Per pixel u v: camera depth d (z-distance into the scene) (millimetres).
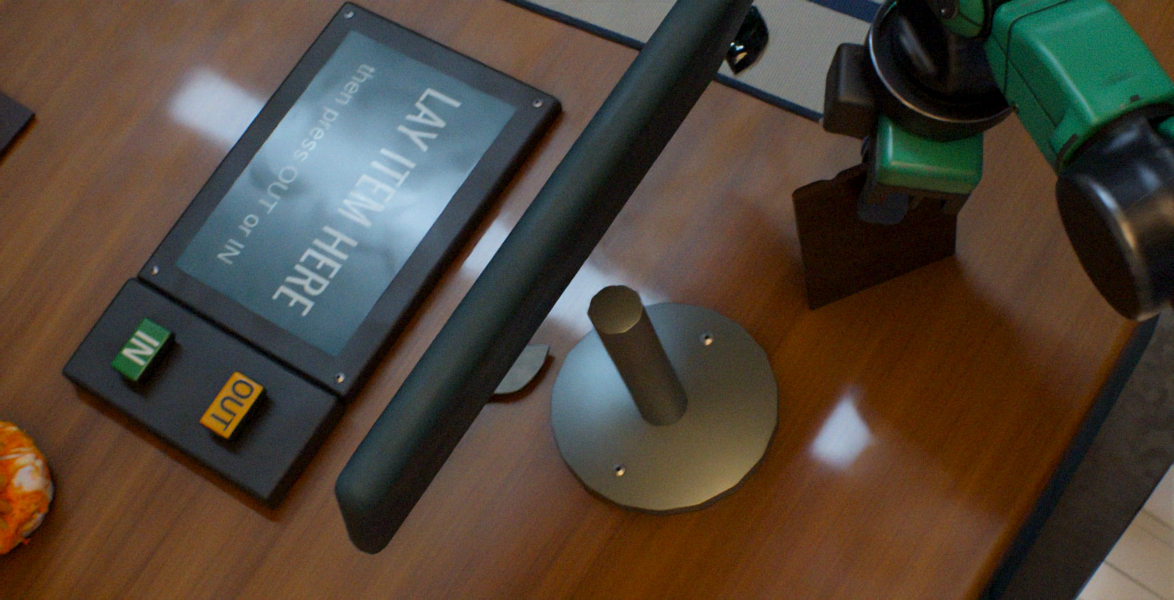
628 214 853
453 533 807
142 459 846
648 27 889
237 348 842
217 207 878
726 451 791
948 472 780
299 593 808
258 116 895
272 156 883
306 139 884
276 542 819
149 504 836
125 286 865
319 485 826
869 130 658
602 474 796
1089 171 503
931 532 771
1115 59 517
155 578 822
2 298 893
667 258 841
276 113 893
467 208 855
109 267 889
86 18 952
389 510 602
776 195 845
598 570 790
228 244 869
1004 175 830
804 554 777
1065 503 1716
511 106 872
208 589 815
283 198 873
